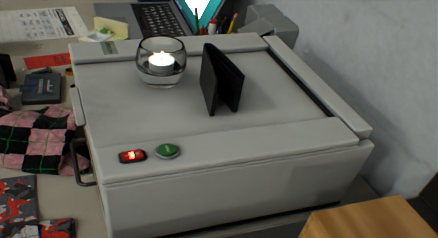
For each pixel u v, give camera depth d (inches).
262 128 22.95
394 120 27.18
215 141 21.72
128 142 21.84
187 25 46.67
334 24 31.13
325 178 25.19
